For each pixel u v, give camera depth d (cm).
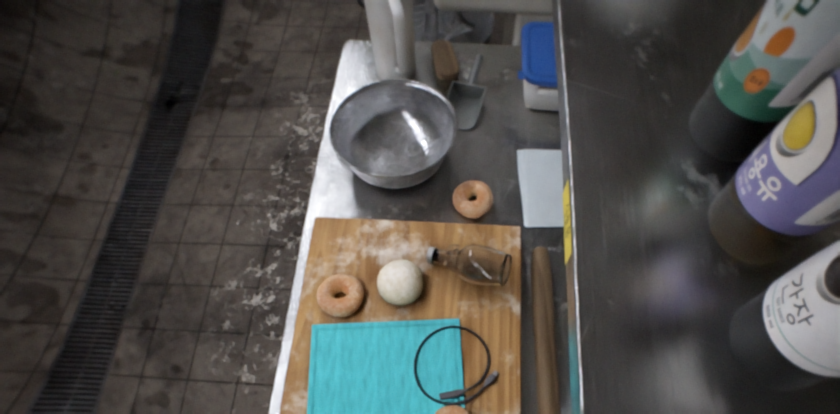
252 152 206.0
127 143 208.1
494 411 77.1
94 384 177.3
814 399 32.0
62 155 204.4
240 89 220.2
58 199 196.5
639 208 37.5
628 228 36.8
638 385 32.3
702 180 38.6
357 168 86.8
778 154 28.3
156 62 225.4
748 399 32.0
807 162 26.9
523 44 97.7
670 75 43.0
